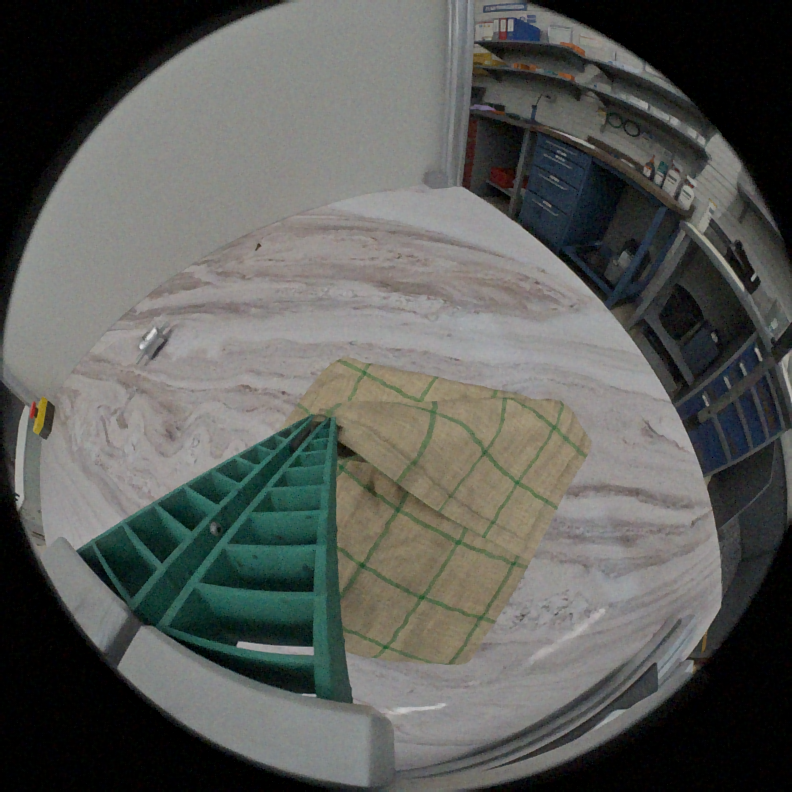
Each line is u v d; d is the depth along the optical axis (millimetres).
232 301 259
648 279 1194
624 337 235
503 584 141
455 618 130
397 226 313
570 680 86
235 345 230
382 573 140
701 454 791
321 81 162
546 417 169
